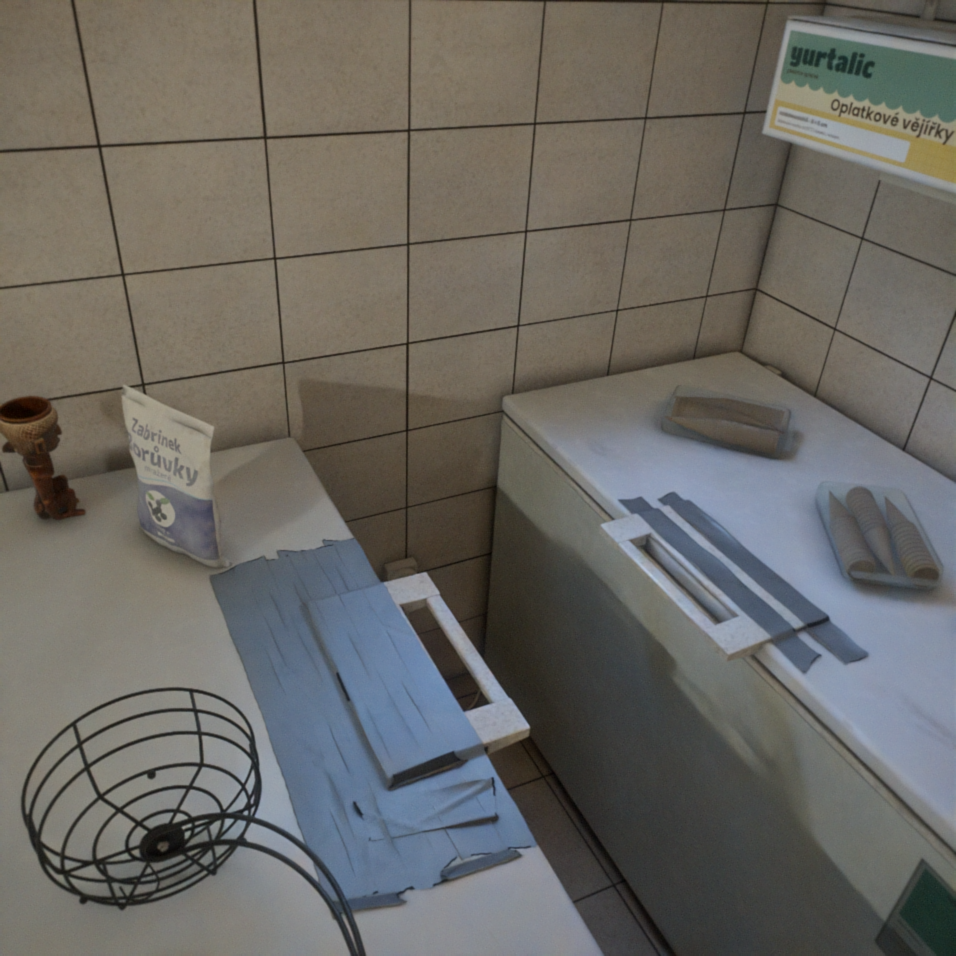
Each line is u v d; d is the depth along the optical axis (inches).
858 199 68.58
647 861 66.28
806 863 49.29
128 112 50.12
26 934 33.09
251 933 33.54
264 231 57.26
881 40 51.17
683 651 56.03
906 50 49.89
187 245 55.50
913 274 65.57
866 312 70.11
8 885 34.68
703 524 57.26
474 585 84.46
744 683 51.00
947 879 40.34
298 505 57.48
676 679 57.44
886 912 44.36
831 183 70.58
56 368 55.82
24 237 51.07
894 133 51.66
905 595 52.70
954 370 64.16
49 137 49.01
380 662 45.39
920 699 45.56
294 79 53.22
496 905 34.97
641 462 64.17
